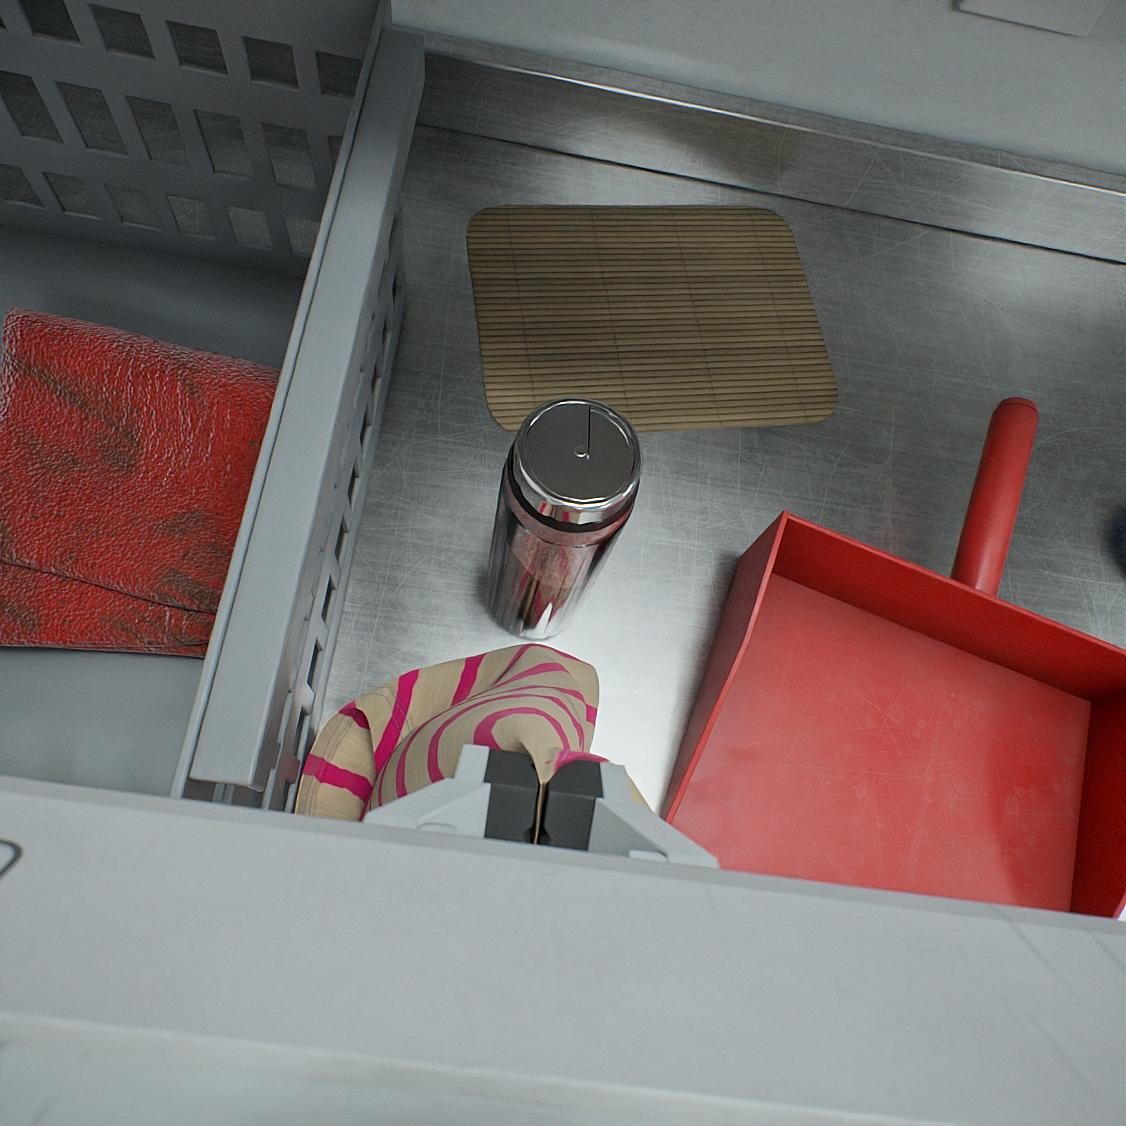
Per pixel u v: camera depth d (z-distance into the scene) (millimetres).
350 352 289
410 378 518
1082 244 639
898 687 489
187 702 423
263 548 258
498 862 96
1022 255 640
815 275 601
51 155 451
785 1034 76
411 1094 67
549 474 315
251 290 517
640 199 602
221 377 444
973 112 570
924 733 481
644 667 473
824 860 445
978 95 559
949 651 503
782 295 586
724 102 565
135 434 442
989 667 503
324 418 277
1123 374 611
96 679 420
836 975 85
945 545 534
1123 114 562
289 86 398
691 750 432
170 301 505
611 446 325
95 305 496
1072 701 504
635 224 589
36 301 491
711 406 542
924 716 485
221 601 248
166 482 439
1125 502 569
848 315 592
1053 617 527
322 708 438
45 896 79
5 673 414
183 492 438
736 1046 74
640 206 595
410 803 123
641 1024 75
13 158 456
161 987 70
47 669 418
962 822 465
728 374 554
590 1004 76
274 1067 66
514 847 101
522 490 322
